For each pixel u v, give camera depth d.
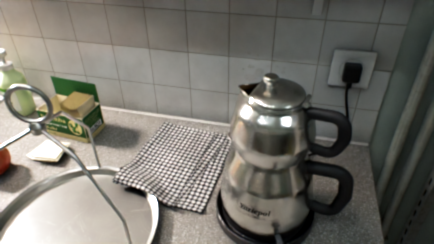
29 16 0.891
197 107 0.923
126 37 0.854
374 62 0.728
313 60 0.768
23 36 0.933
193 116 0.943
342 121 0.501
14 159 0.837
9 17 0.909
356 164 0.803
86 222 0.680
